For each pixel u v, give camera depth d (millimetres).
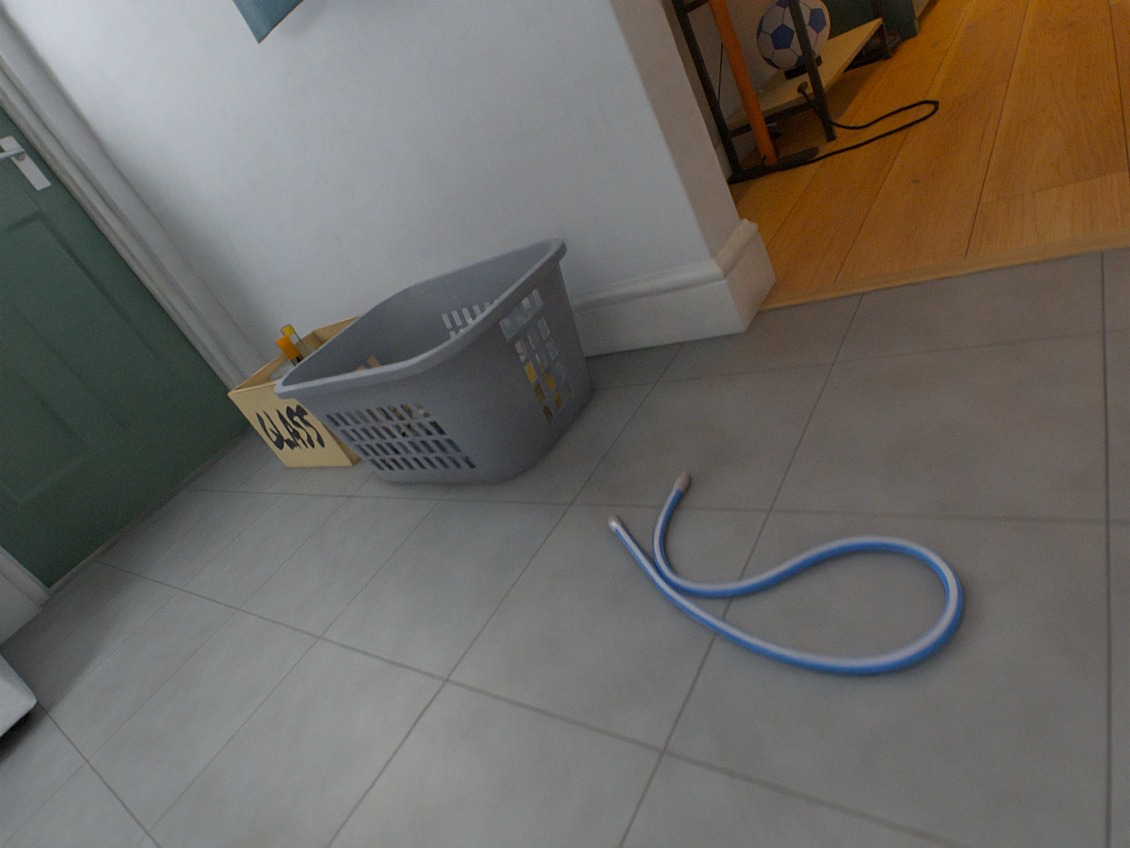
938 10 2601
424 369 921
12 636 1655
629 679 647
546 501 986
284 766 778
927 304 934
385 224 1455
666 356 1194
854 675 541
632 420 1063
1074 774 416
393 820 640
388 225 1452
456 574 940
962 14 2343
